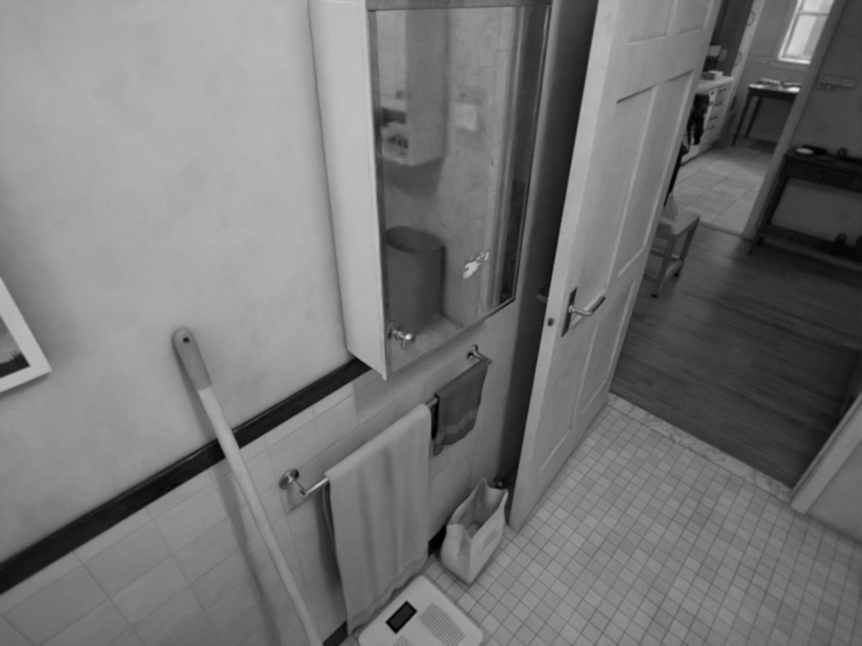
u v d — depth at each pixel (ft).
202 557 3.123
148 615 2.981
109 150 1.880
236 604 3.580
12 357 1.848
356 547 4.000
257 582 3.658
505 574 5.794
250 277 2.579
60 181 1.805
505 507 6.537
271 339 2.851
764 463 7.192
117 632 2.853
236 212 2.372
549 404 5.165
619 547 6.091
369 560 4.348
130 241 2.072
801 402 8.263
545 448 5.994
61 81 1.687
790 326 10.115
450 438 4.501
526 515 6.339
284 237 2.632
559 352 4.736
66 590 2.489
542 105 3.882
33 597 2.368
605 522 6.374
